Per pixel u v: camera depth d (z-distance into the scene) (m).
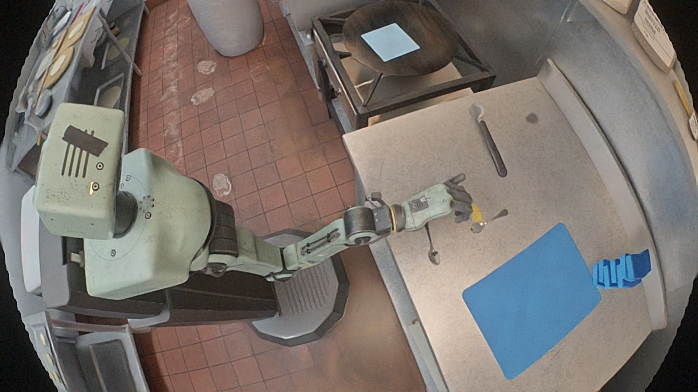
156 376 1.447
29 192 1.056
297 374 1.473
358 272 1.658
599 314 0.695
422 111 0.946
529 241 0.789
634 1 0.413
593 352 0.655
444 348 0.705
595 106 0.793
